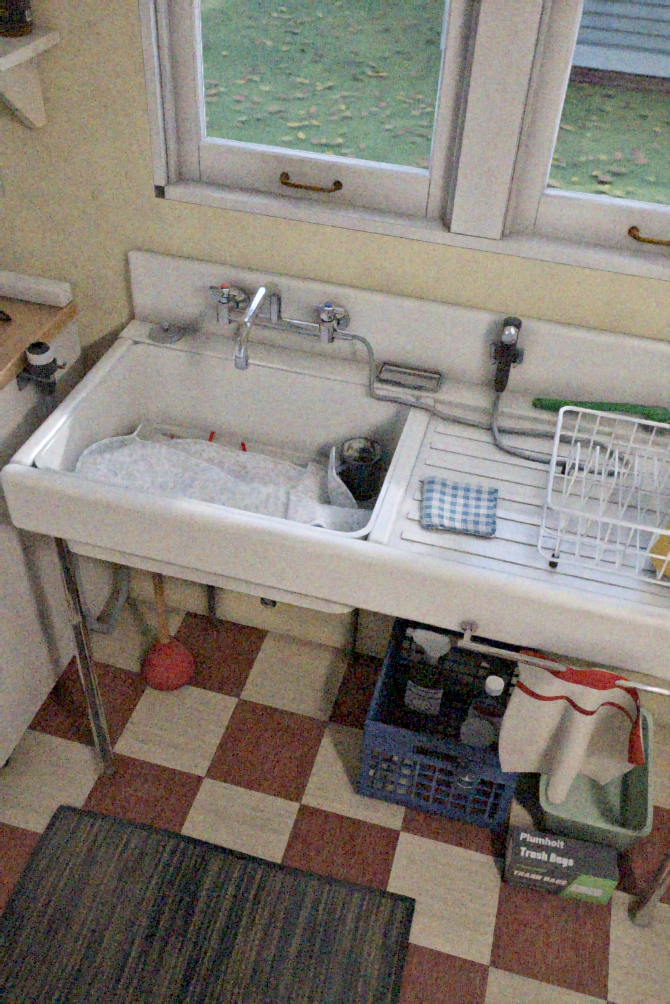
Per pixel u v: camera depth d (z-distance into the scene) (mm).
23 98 1566
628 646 1333
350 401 1735
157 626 2401
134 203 1709
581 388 1673
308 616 2330
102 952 1765
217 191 1666
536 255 1567
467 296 1649
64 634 2113
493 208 1535
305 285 1691
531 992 1754
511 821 2025
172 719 2184
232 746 2135
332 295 1687
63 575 1640
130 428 1818
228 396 1802
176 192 1671
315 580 1421
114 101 1592
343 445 1711
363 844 1967
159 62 1549
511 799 1905
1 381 1626
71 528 1498
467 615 1381
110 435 1739
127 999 1704
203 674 2289
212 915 1830
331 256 1670
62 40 1547
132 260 1754
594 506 1489
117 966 1747
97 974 1735
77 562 1973
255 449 1844
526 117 1448
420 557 1359
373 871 1922
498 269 1601
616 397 1666
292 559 1405
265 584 1460
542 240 1576
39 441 1526
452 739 2180
